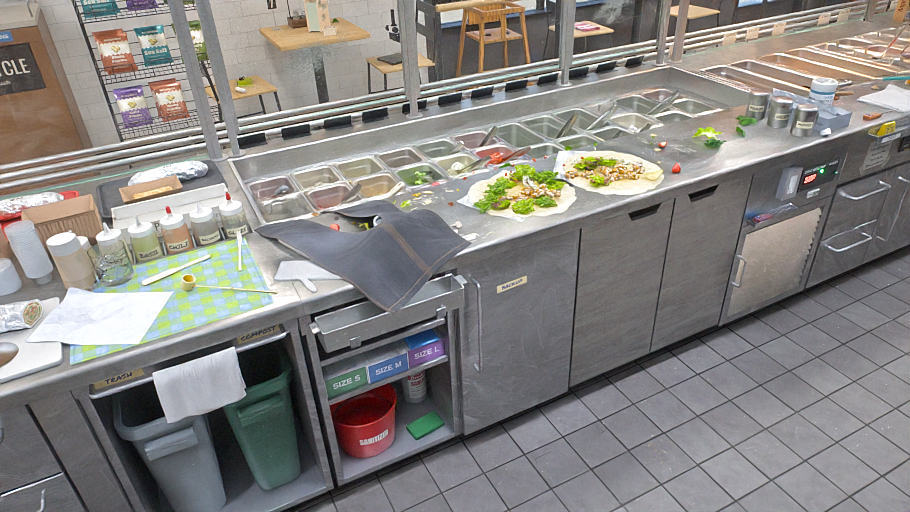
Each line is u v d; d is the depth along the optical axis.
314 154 2.374
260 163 2.294
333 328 1.578
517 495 2.014
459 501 2.003
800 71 2.845
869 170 2.485
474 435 2.230
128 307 1.507
